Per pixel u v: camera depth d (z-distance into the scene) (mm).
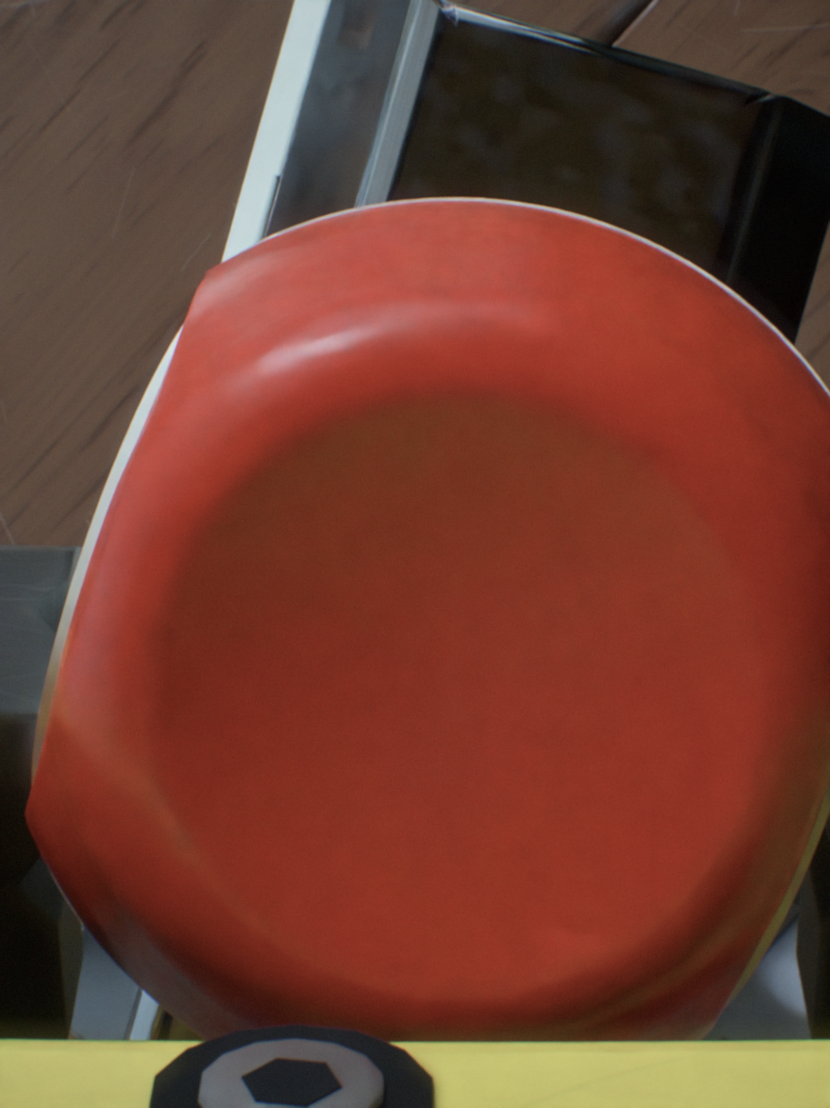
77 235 486
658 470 106
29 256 485
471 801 108
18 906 122
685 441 106
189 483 106
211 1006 110
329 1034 86
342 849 108
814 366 492
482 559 107
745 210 150
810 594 107
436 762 108
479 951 107
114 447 480
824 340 493
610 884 107
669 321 109
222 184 490
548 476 106
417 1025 107
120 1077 84
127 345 483
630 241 115
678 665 107
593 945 107
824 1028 125
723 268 150
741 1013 464
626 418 106
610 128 149
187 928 107
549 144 149
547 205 149
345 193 152
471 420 106
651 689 107
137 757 107
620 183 149
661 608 107
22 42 493
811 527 107
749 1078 84
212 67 494
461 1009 107
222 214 489
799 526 107
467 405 106
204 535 106
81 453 479
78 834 110
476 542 107
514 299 107
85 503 477
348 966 107
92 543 108
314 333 107
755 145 149
